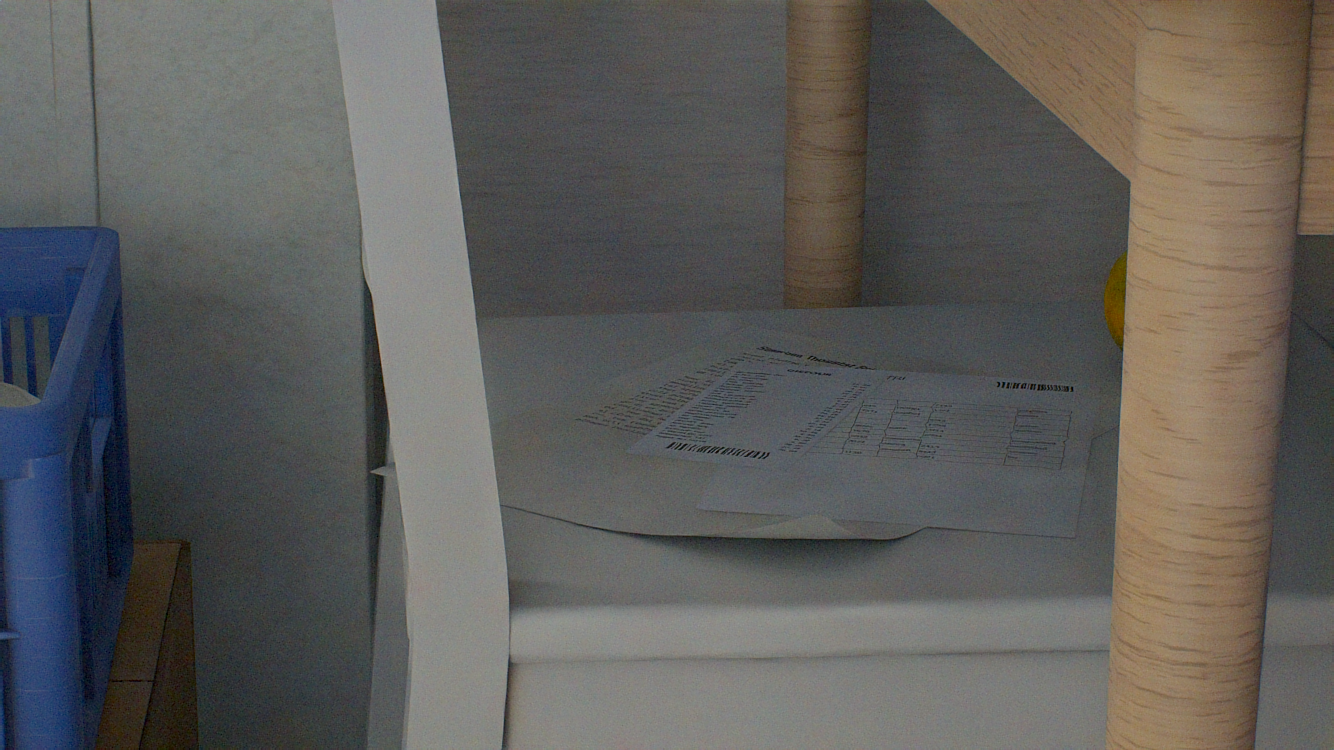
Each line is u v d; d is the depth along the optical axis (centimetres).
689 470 117.5
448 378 99.4
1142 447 77.3
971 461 118.8
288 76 142.5
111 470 129.7
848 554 108.2
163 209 144.4
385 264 98.0
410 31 95.9
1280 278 75.7
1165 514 77.2
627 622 102.7
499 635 102.3
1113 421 124.5
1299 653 106.9
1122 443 78.5
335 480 148.5
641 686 104.3
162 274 145.3
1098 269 164.1
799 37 144.1
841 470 117.5
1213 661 78.1
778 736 105.5
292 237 144.8
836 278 147.2
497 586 101.8
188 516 149.0
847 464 118.2
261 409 147.4
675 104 159.1
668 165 160.1
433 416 99.7
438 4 156.3
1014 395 127.9
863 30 144.2
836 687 105.2
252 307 145.8
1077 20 88.0
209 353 146.5
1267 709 107.4
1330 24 74.6
